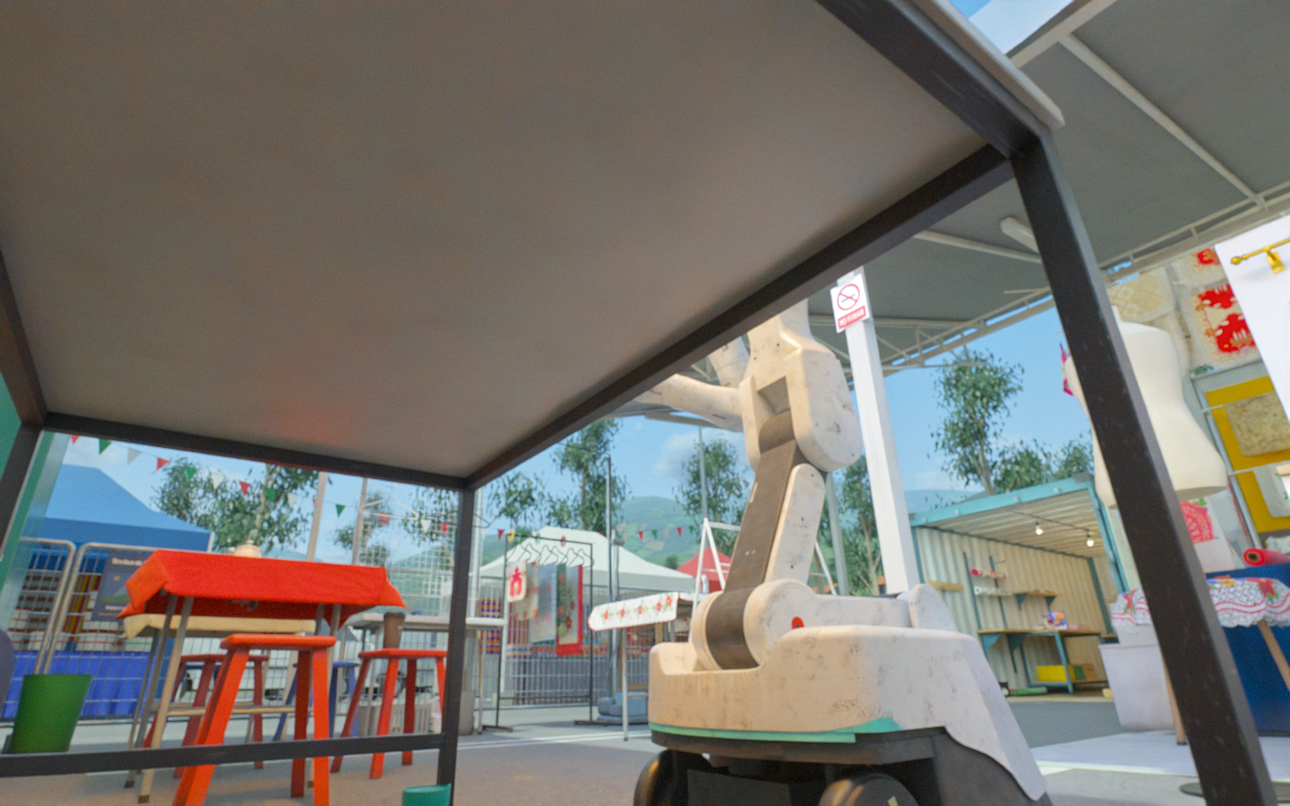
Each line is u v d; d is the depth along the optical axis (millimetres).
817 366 1364
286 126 596
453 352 1008
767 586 1114
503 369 1066
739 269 821
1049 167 577
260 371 1053
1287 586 3024
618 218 726
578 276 828
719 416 1603
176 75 543
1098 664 11587
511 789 2075
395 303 876
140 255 767
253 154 626
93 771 1062
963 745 976
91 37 509
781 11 503
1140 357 2012
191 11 492
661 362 1013
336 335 952
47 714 3374
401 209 704
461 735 4347
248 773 2580
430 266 801
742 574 1207
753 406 1446
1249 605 2774
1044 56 2581
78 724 3734
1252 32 2770
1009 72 559
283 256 775
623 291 862
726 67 549
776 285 836
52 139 602
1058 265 553
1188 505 3180
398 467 1522
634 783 2149
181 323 911
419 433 1325
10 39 508
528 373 1082
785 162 652
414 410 1215
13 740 3316
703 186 682
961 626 9414
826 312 5268
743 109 590
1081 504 8728
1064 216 557
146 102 567
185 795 1839
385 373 1070
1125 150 3668
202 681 2643
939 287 5351
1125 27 2529
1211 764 411
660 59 541
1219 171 4260
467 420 1266
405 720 2807
